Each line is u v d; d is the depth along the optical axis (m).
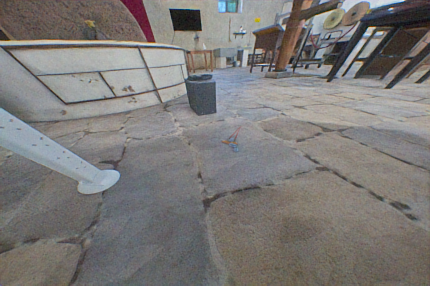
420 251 0.274
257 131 0.742
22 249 0.313
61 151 0.346
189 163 0.540
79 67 0.848
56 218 0.370
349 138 0.642
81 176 0.398
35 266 0.284
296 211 0.355
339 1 1.270
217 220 0.345
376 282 0.240
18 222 0.366
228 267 0.268
